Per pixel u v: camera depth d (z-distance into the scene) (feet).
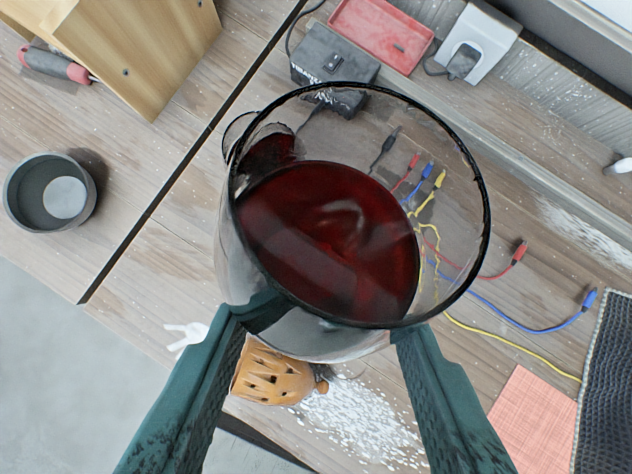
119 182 1.505
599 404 1.478
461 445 0.251
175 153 1.525
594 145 1.597
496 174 1.568
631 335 1.486
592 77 1.380
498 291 1.520
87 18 0.993
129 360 3.947
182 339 1.455
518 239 1.545
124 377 3.929
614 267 1.548
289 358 1.267
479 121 1.588
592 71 1.390
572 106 1.516
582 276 1.540
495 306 1.514
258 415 1.438
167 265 1.480
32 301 3.968
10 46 1.542
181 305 1.467
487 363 1.490
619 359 1.494
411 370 0.359
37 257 1.464
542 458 1.456
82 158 1.509
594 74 1.381
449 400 0.287
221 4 1.595
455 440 0.254
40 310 3.962
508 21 1.321
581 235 1.556
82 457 3.837
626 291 1.540
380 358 1.476
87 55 1.062
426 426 0.306
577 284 1.535
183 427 0.249
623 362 1.490
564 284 1.533
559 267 1.540
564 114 1.579
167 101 1.538
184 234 1.494
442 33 1.584
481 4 1.323
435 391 0.298
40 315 3.957
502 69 1.563
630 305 1.524
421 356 0.340
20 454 3.817
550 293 1.528
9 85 1.526
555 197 1.524
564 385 1.493
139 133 1.527
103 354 3.943
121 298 1.461
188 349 0.323
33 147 1.505
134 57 1.227
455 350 1.490
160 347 1.449
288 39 1.479
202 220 1.503
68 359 3.925
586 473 1.430
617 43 0.749
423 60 1.566
